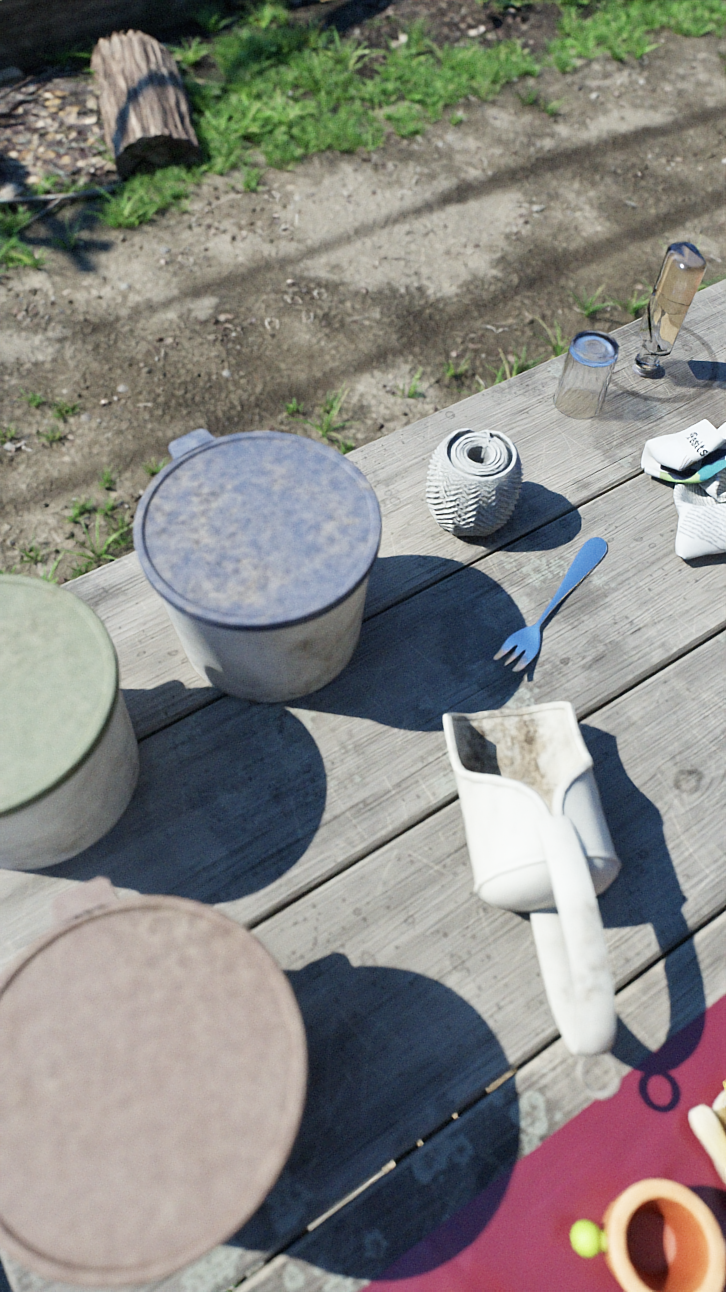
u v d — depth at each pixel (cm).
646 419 75.8
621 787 57.9
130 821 55.7
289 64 259.1
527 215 223.0
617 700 61.5
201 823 55.8
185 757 58.1
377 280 208.0
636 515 70.1
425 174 230.9
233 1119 36.8
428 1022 50.0
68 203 220.1
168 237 214.3
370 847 55.4
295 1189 45.6
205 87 244.8
